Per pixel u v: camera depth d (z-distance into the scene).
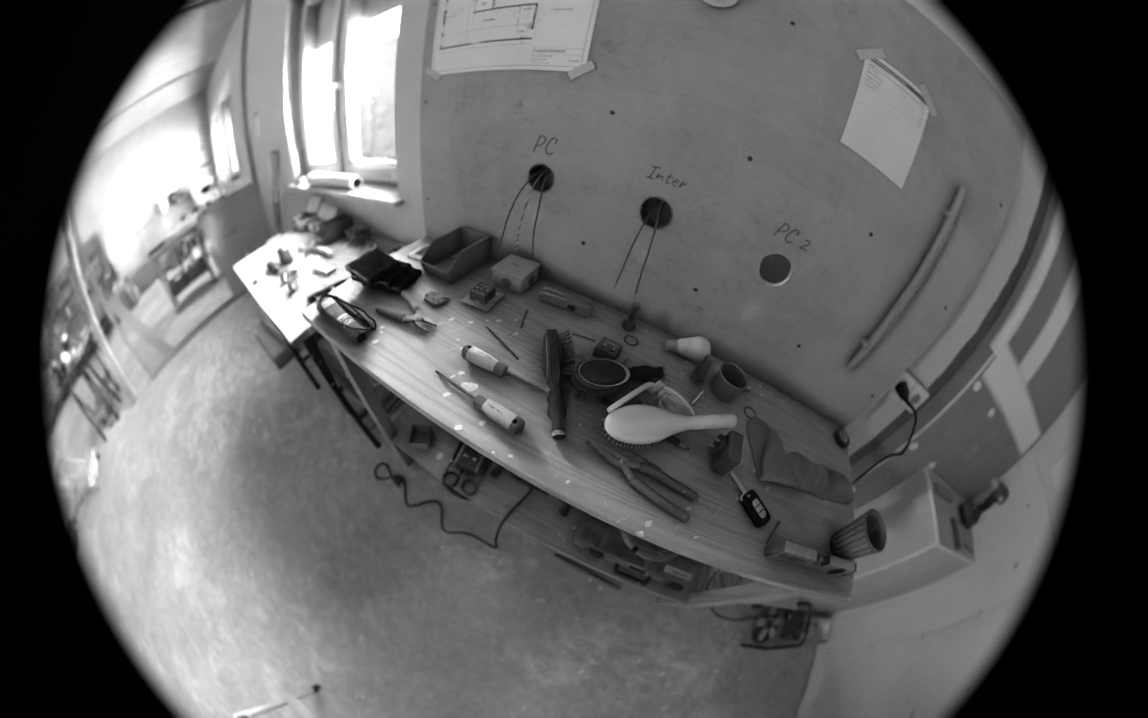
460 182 0.654
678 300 0.613
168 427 0.752
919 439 0.422
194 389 1.008
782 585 0.315
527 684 0.666
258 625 0.458
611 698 0.645
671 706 0.606
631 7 0.252
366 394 0.789
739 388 0.518
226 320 1.461
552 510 0.931
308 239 0.966
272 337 1.365
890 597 0.472
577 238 0.630
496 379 0.509
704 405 0.542
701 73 0.302
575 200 0.572
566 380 0.532
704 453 0.469
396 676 0.575
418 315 0.565
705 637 0.823
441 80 0.466
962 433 0.304
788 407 0.577
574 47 0.344
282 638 0.481
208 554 0.519
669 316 0.649
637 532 0.370
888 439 0.536
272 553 0.713
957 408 0.303
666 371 0.553
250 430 1.030
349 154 0.919
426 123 0.564
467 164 0.611
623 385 0.485
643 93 0.370
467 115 0.518
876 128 0.192
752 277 0.499
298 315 0.659
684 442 0.479
